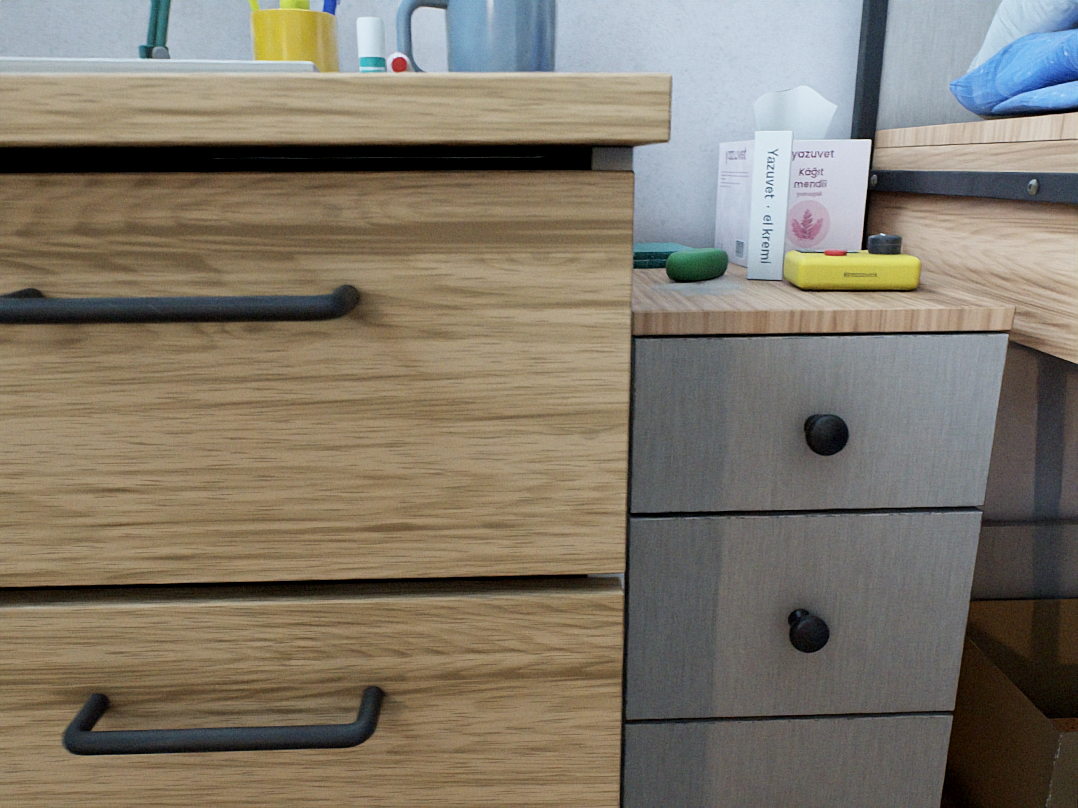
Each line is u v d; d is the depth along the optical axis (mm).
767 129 834
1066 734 802
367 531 383
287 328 357
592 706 412
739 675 670
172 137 314
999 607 1046
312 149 420
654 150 934
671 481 623
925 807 711
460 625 397
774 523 636
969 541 646
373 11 886
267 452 371
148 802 417
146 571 384
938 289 678
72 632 390
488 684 406
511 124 317
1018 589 1062
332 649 398
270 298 321
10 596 397
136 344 356
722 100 923
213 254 347
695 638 659
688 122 928
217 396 363
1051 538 1044
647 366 599
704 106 924
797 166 795
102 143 314
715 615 655
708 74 915
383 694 404
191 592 400
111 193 339
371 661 400
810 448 596
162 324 354
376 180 342
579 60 906
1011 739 881
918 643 668
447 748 415
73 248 344
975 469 630
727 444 617
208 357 359
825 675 673
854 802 707
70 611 387
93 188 338
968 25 883
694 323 592
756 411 611
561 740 416
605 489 382
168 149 402
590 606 397
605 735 416
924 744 694
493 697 408
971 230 722
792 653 666
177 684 400
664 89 316
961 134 736
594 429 374
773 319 594
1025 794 858
